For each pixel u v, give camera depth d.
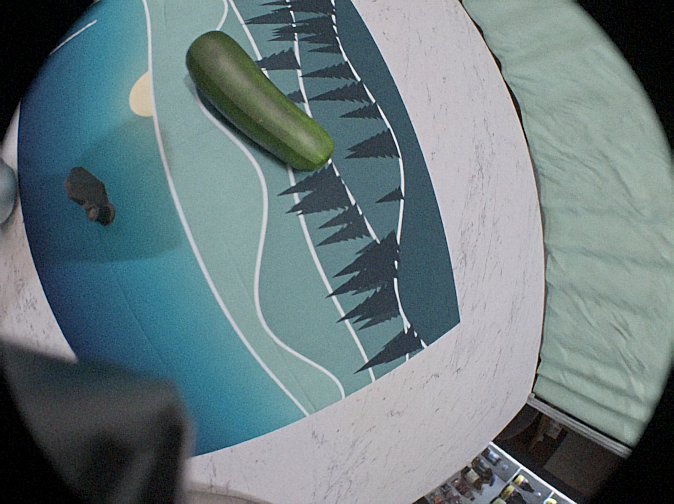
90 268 0.137
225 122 0.164
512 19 0.185
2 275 0.078
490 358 0.338
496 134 0.275
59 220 0.116
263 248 0.191
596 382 0.280
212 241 0.176
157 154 0.148
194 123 0.155
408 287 0.247
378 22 0.192
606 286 0.243
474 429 0.380
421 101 0.224
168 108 0.144
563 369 0.391
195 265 0.174
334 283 0.217
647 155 0.107
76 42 0.070
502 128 0.280
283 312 0.204
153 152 0.147
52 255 0.116
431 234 0.248
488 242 0.288
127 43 0.106
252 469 0.216
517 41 0.209
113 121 0.125
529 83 0.248
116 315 0.150
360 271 0.224
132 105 0.129
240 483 0.212
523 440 1.153
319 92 0.186
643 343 0.162
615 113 0.130
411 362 0.267
